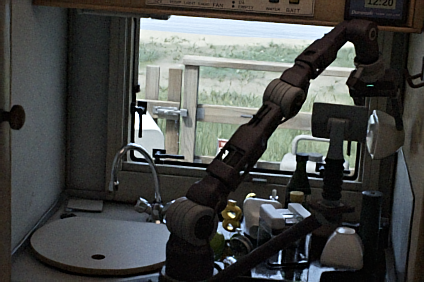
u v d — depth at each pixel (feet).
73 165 9.516
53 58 8.749
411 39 8.594
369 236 7.886
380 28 7.683
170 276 6.851
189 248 6.756
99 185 9.537
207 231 6.743
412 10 7.628
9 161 3.804
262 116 7.036
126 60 9.182
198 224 6.719
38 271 7.809
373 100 8.940
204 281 6.428
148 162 8.807
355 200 9.190
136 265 7.841
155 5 7.887
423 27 7.666
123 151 8.501
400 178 8.343
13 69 7.626
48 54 8.576
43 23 8.342
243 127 7.004
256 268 8.071
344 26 7.460
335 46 7.358
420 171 7.034
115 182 8.504
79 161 9.499
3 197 3.768
